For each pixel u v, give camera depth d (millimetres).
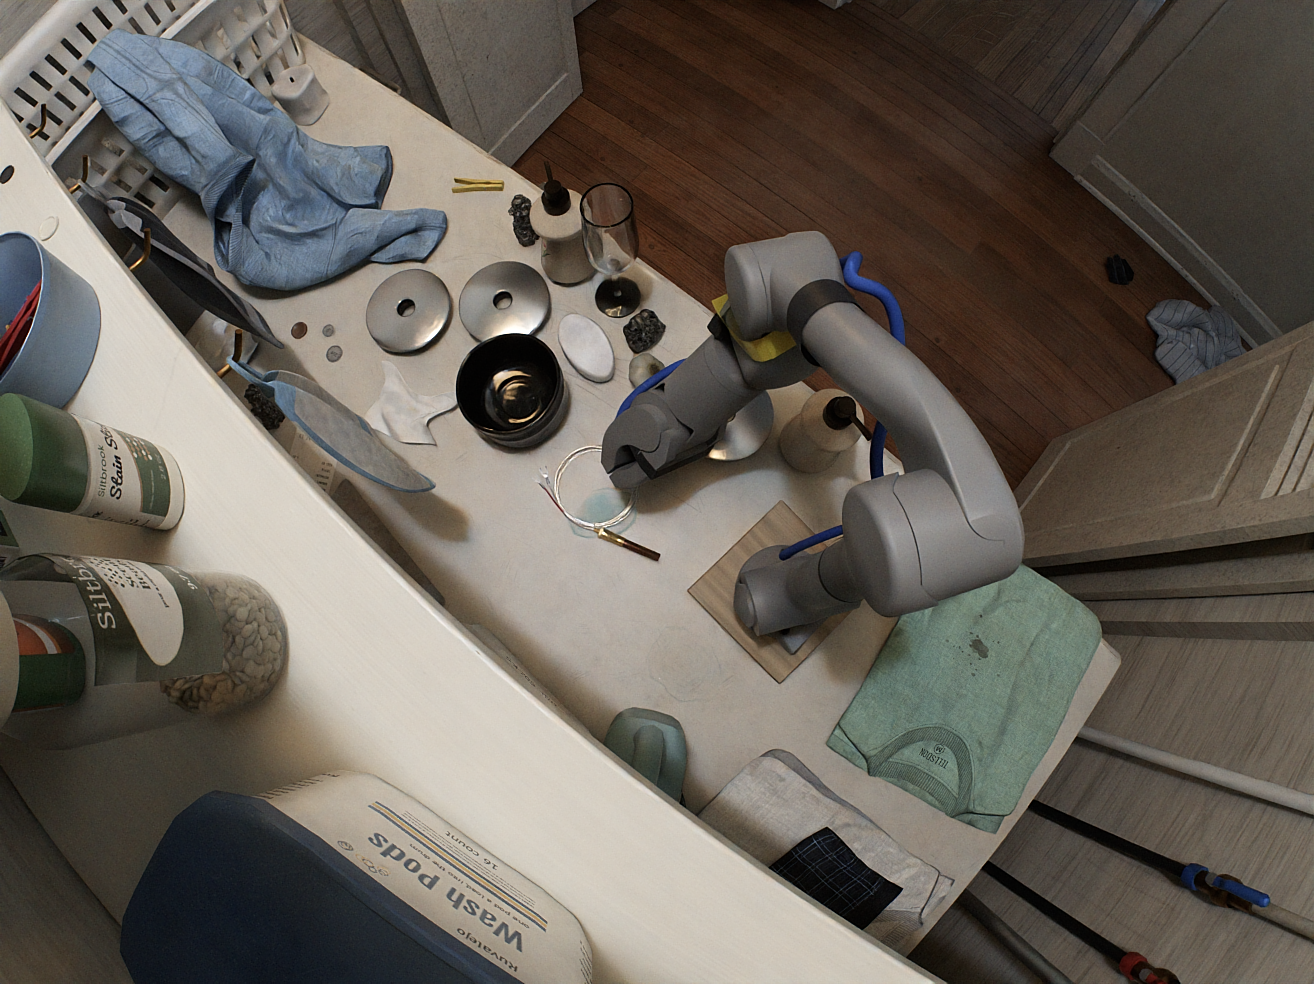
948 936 925
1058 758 742
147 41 602
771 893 284
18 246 289
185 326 802
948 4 2065
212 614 240
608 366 790
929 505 292
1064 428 1765
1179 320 1779
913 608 299
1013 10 2081
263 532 308
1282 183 1362
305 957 179
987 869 929
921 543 286
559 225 710
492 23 1352
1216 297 1841
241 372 383
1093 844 811
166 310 752
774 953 277
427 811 281
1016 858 941
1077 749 1015
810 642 750
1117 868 732
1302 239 1431
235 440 316
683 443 616
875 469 434
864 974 275
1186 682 871
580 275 813
